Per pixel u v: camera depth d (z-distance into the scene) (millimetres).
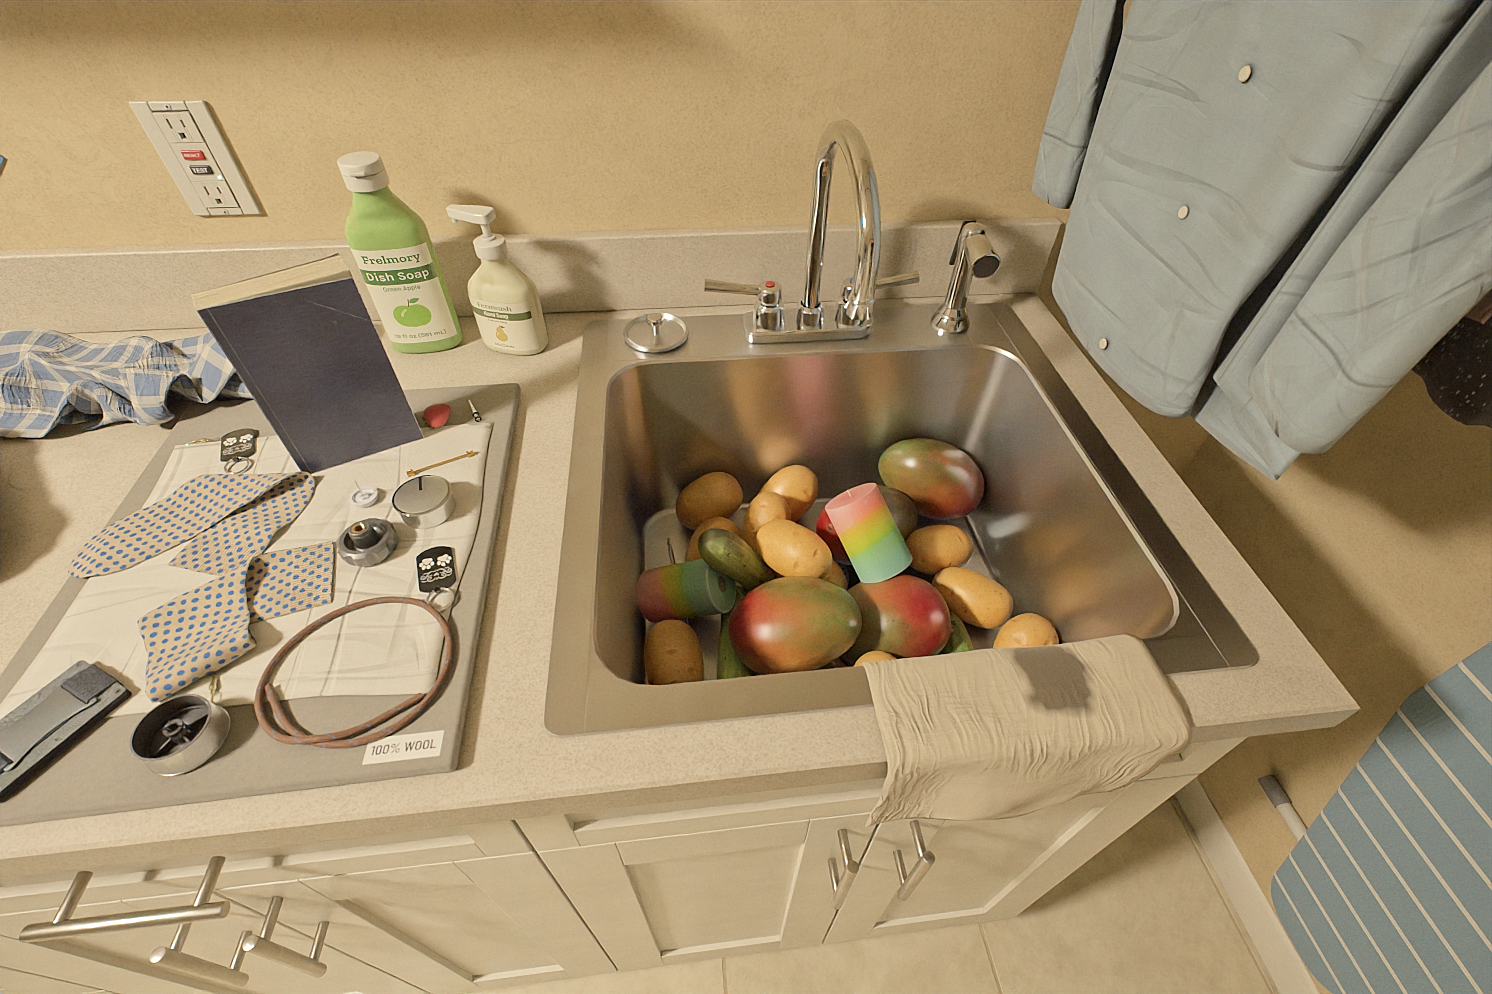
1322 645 1019
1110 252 614
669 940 966
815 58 711
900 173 809
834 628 690
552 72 692
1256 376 467
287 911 644
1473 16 329
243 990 884
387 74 677
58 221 739
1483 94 326
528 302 756
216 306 514
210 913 497
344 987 940
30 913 568
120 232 754
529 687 508
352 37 652
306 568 560
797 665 694
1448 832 790
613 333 833
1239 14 470
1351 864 913
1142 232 581
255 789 442
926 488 871
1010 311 889
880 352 825
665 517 957
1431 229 352
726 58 701
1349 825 912
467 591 552
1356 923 912
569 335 834
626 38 678
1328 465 990
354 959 805
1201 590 580
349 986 904
